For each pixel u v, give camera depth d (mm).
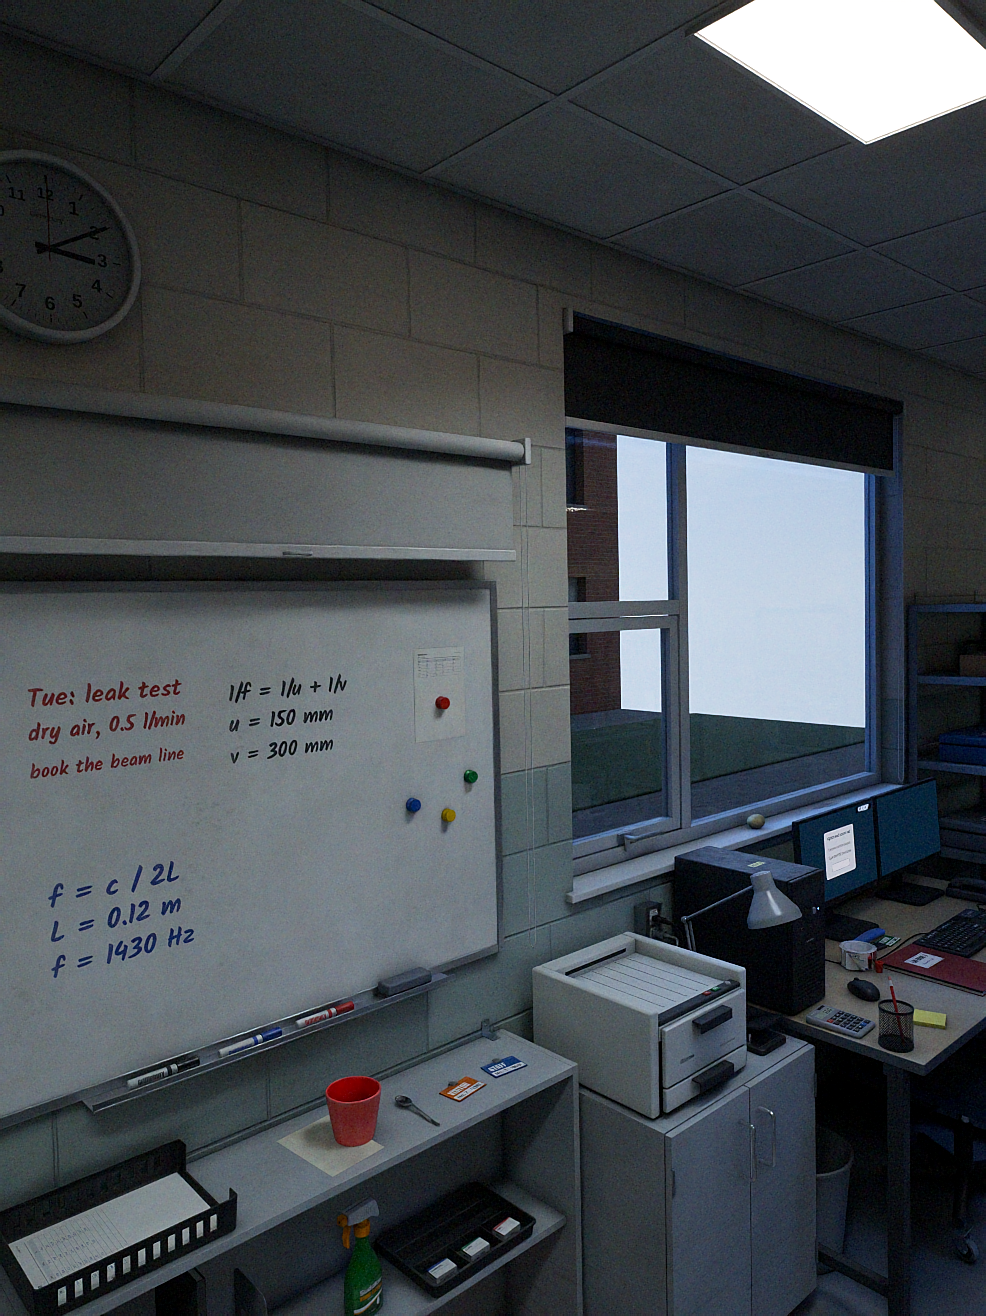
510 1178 2317
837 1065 3489
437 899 2181
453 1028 2244
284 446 1797
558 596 2456
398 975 2089
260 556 1760
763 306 3071
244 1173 1765
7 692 1562
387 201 2074
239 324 1845
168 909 1752
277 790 1899
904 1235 2297
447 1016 2231
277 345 1901
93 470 1562
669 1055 2093
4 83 1558
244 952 1857
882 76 1739
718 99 1824
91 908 1659
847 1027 2401
